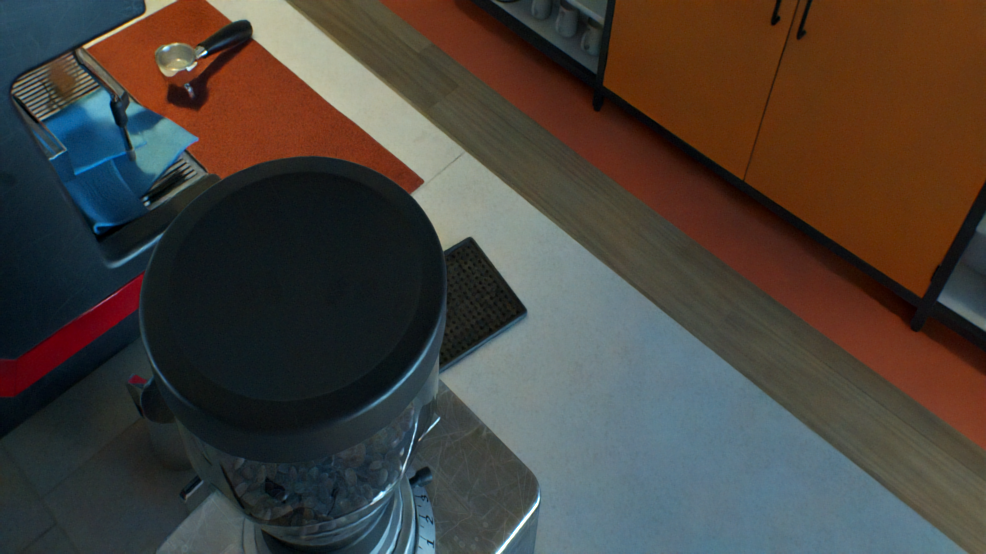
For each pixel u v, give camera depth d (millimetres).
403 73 3217
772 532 1193
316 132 1609
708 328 2587
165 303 497
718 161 2842
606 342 1364
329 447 469
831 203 2617
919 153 2370
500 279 1419
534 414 1280
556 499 1202
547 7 3242
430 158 1590
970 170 2300
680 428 1279
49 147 1248
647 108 2959
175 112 1618
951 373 2537
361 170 568
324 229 539
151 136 1292
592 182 2928
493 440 762
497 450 757
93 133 1274
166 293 501
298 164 568
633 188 2920
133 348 1316
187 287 507
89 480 1191
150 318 491
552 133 3064
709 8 2623
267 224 539
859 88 2406
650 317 1397
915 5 2218
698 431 1278
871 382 2504
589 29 3099
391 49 3295
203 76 1682
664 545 1172
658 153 3026
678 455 1253
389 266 524
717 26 2630
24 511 1163
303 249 528
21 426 1234
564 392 1305
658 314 1402
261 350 484
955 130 2282
